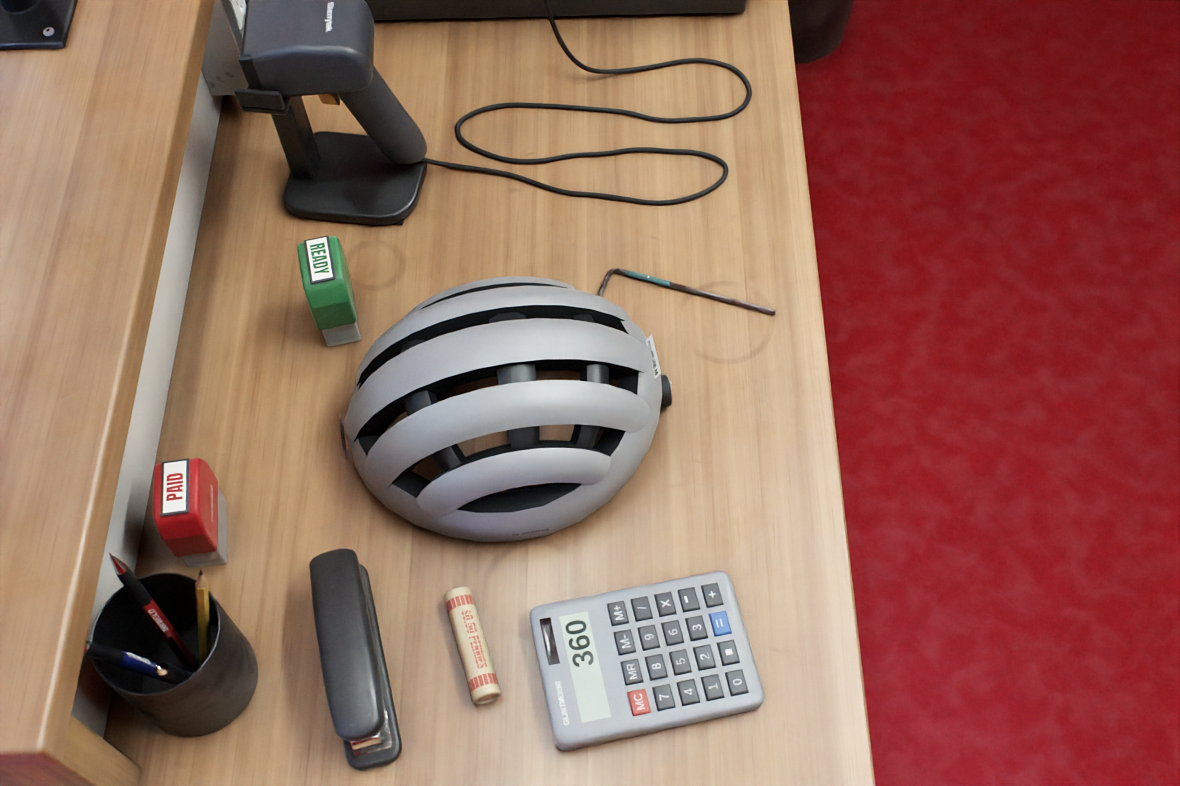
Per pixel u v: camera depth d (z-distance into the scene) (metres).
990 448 1.994
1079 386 2.044
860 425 2.020
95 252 0.831
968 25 2.444
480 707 0.878
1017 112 2.333
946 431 2.010
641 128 1.133
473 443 0.980
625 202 1.092
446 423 0.872
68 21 0.930
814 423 0.981
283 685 0.889
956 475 1.972
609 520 0.945
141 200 0.851
